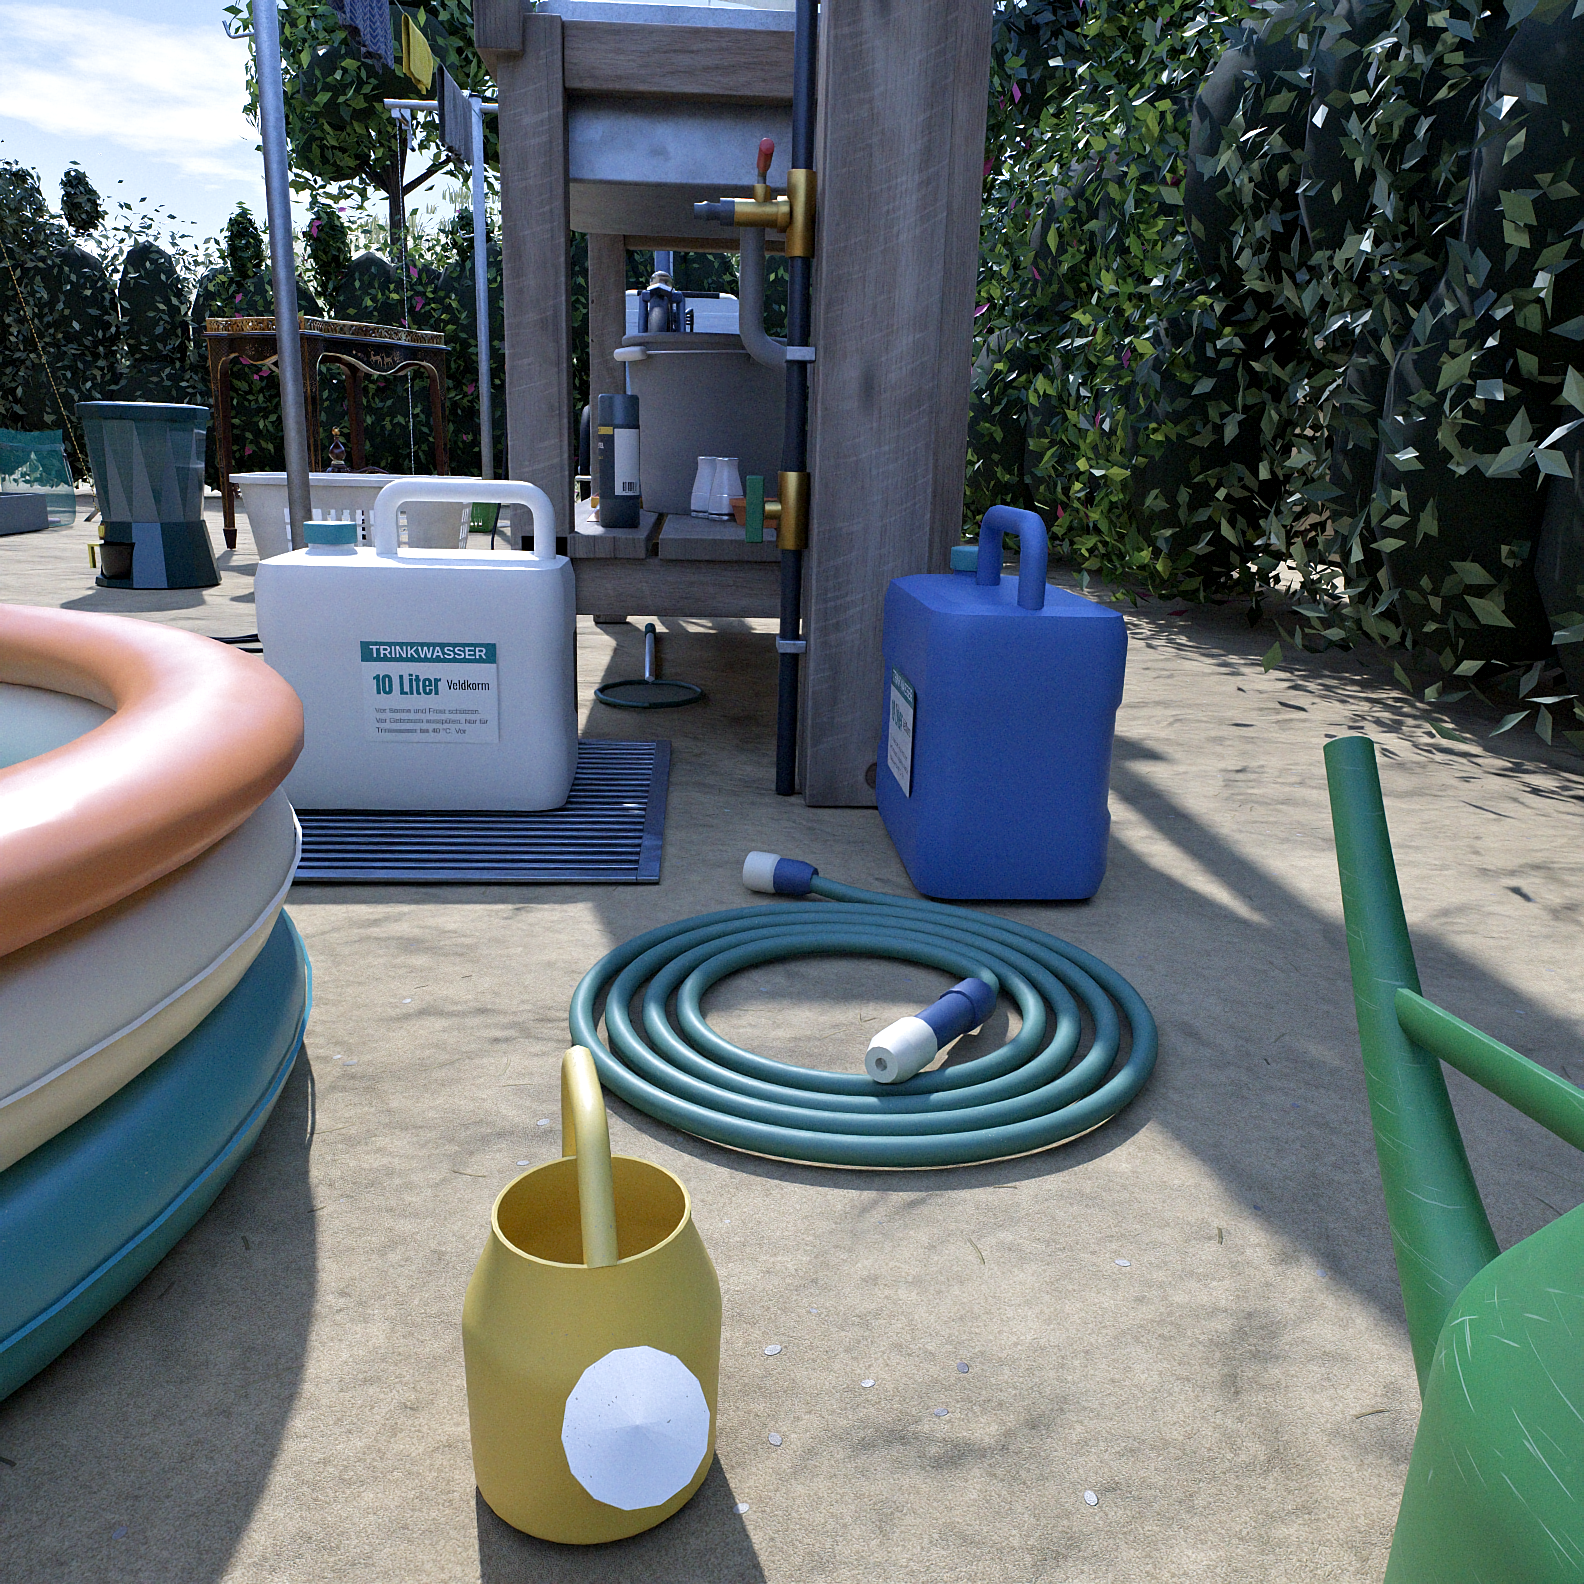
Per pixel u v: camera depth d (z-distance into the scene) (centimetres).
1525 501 177.5
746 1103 72.6
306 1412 51.3
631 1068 80.3
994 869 108.2
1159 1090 79.6
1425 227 197.9
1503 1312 33.3
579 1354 42.9
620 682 200.5
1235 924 107.6
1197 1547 46.0
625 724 177.6
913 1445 50.4
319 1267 60.1
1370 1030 50.0
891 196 122.5
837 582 131.9
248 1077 63.4
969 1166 70.3
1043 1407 52.7
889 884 115.2
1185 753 168.4
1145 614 314.7
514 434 147.9
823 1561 45.1
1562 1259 32.4
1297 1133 74.9
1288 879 119.8
